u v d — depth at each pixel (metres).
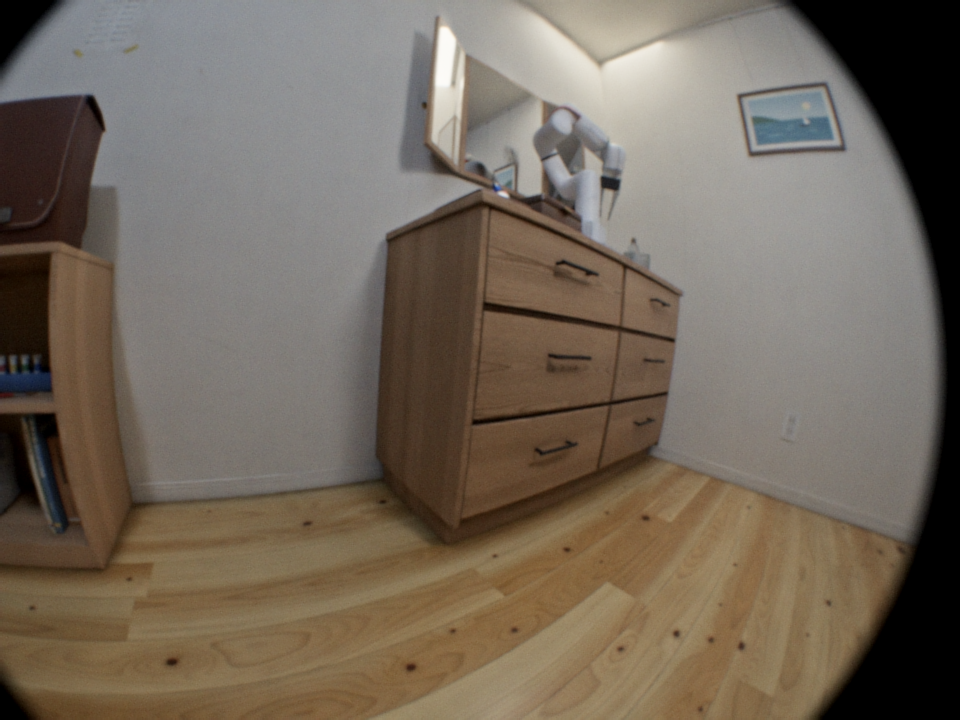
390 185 0.930
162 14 0.441
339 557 0.670
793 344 0.823
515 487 0.777
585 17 1.046
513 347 0.689
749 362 0.992
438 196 1.019
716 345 1.120
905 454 0.388
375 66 0.812
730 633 0.375
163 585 0.463
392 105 0.873
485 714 0.325
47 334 0.512
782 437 0.856
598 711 0.305
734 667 0.299
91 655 0.255
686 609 0.472
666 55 1.014
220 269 0.741
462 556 0.710
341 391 0.972
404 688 0.369
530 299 0.693
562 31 1.188
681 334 1.263
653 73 1.114
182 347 0.724
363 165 0.875
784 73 0.561
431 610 0.539
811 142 0.584
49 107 0.262
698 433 1.192
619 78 1.292
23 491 0.467
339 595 0.555
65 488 0.440
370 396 1.022
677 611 0.473
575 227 0.783
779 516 0.728
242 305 0.788
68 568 0.391
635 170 1.357
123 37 0.409
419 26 0.840
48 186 0.315
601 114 1.420
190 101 0.586
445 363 0.713
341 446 1.000
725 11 0.624
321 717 0.302
